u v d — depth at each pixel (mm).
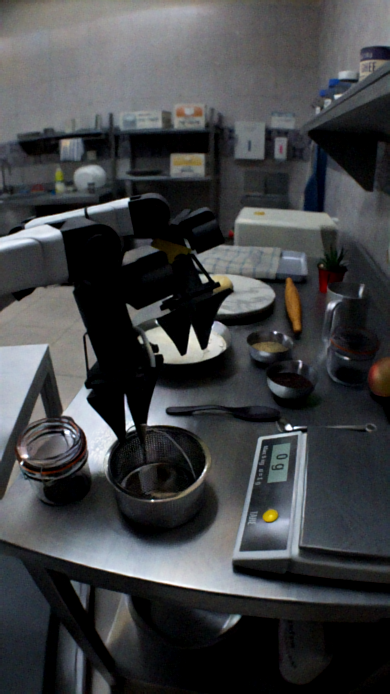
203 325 649
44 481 450
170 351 857
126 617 931
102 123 3319
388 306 986
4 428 663
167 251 651
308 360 838
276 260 1482
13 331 2923
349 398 715
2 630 814
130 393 459
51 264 379
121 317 459
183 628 907
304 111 3111
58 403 1005
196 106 2945
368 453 492
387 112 494
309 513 412
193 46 2977
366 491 435
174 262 653
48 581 514
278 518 435
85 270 404
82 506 500
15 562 1011
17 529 457
